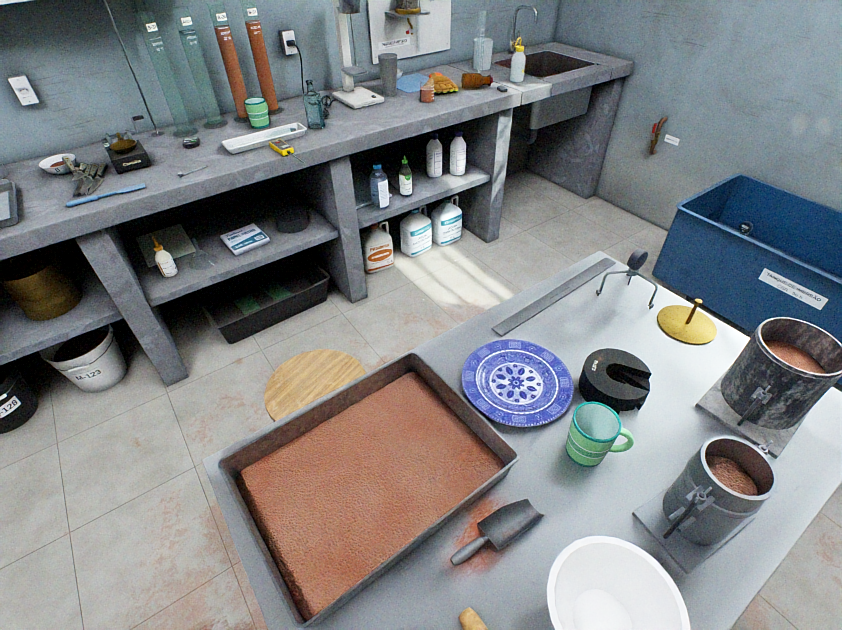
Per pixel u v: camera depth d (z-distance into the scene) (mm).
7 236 1396
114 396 2057
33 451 1854
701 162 2626
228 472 879
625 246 2861
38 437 1902
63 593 1468
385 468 902
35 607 1438
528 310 1251
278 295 2545
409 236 2694
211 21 1926
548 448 950
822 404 1017
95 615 1422
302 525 824
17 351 1649
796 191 2297
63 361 1875
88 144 1912
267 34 2077
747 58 2236
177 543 1585
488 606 740
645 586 697
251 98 1972
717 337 1175
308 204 2380
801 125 2168
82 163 1722
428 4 2422
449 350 1155
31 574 1510
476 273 2680
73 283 1818
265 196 2450
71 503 1692
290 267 2688
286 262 2657
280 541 802
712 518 732
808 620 1383
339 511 840
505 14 2754
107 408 2009
